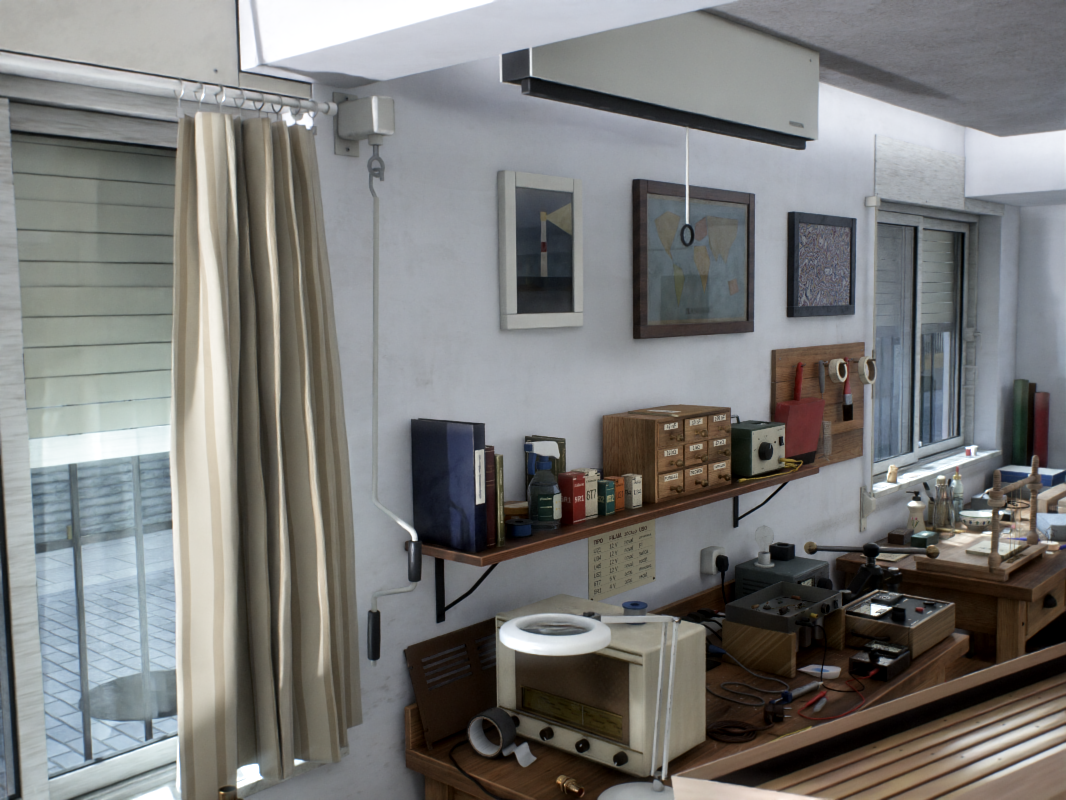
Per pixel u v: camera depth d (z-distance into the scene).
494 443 2.468
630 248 2.823
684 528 3.087
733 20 2.413
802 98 2.677
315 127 1.953
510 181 2.425
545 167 2.552
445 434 2.186
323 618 1.958
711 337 3.143
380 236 2.182
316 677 1.966
